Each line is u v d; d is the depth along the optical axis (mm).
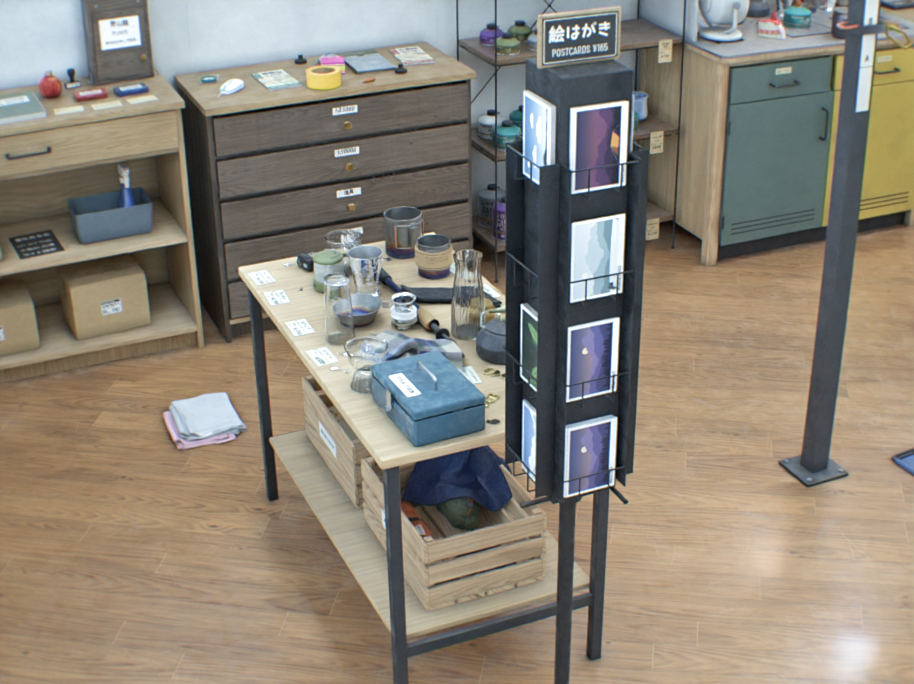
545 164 2325
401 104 4720
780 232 5459
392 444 2881
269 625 3477
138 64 4599
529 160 2322
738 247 5471
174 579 3646
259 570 3684
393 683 3283
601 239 2385
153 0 4670
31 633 3435
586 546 3774
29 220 4784
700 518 3885
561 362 2451
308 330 3342
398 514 2920
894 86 5388
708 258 5386
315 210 4757
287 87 4627
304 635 3443
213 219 4667
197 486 4046
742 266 5400
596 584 3245
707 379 4599
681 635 3431
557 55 2283
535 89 2328
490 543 3177
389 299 3494
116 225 4598
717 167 5220
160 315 4856
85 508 3941
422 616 3173
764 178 5312
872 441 4237
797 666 3315
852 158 3619
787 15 5323
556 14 2251
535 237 2446
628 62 5545
